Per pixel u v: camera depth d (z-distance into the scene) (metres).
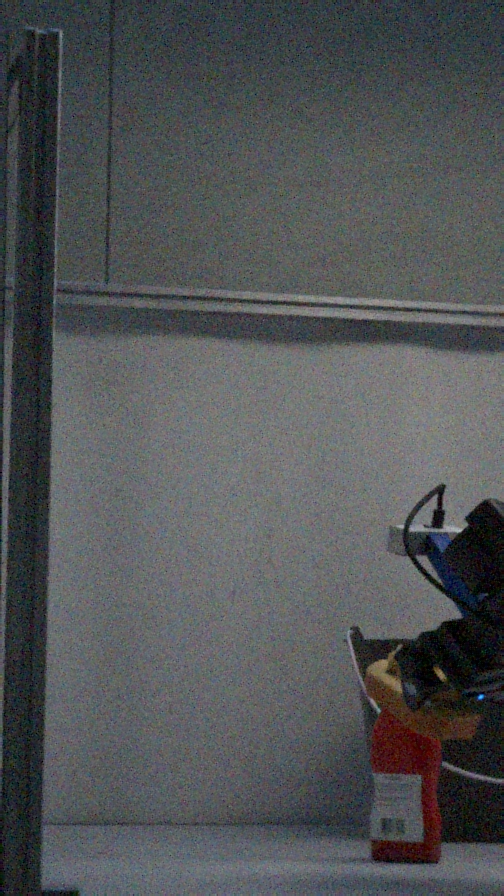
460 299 3.220
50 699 2.893
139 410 2.954
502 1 3.277
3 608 2.889
